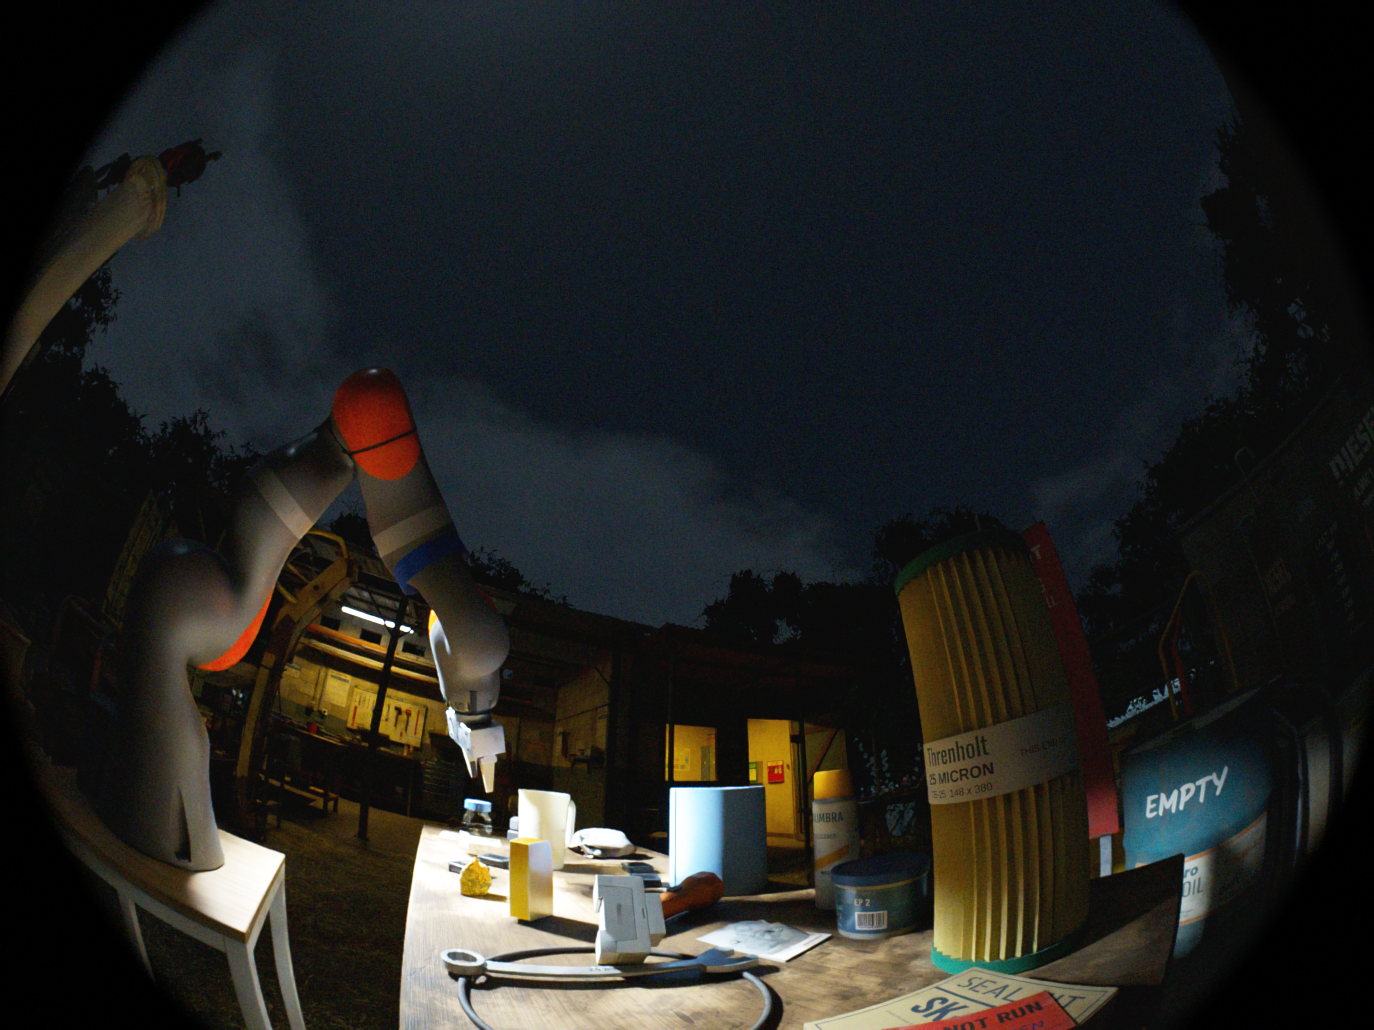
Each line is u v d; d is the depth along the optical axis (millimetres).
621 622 4736
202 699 1590
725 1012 174
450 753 5613
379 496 522
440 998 132
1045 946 127
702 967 246
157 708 194
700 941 328
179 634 258
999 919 166
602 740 4790
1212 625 1131
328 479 499
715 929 366
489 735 590
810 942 296
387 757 4579
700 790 622
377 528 538
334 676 5099
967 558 326
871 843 2157
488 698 614
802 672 6085
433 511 584
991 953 149
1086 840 174
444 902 330
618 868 702
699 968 246
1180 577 2434
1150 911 89
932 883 2161
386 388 500
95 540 1709
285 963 194
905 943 247
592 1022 150
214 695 1677
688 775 7535
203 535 2621
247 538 382
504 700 6381
